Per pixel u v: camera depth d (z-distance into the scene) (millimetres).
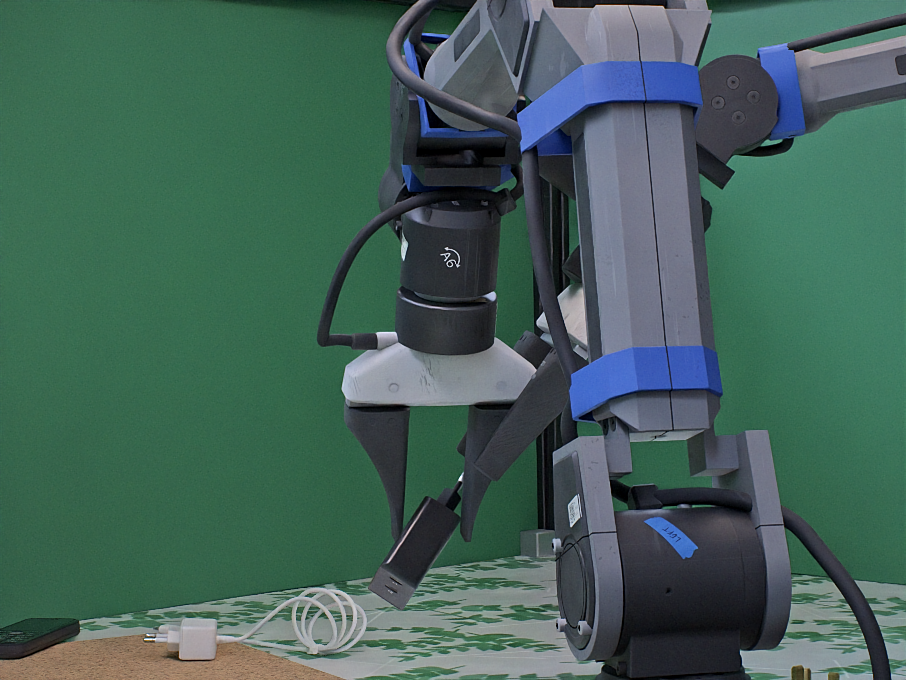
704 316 828
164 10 1844
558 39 849
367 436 1221
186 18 1862
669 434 828
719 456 824
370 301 2024
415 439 2068
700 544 797
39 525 1748
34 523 1744
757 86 1234
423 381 1215
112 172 1803
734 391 2037
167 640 1537
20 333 1735
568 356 843
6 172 1725
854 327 1932
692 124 849
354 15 2010
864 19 1915
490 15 923
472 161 1200
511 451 1227
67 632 1644
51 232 1757
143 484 1826
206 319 1878
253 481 1917
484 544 2140
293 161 1953
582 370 833
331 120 1988
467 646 1603
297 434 1956
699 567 792
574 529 805
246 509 1911
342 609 1555
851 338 1935
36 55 1747
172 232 1850
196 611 1819
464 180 1173
